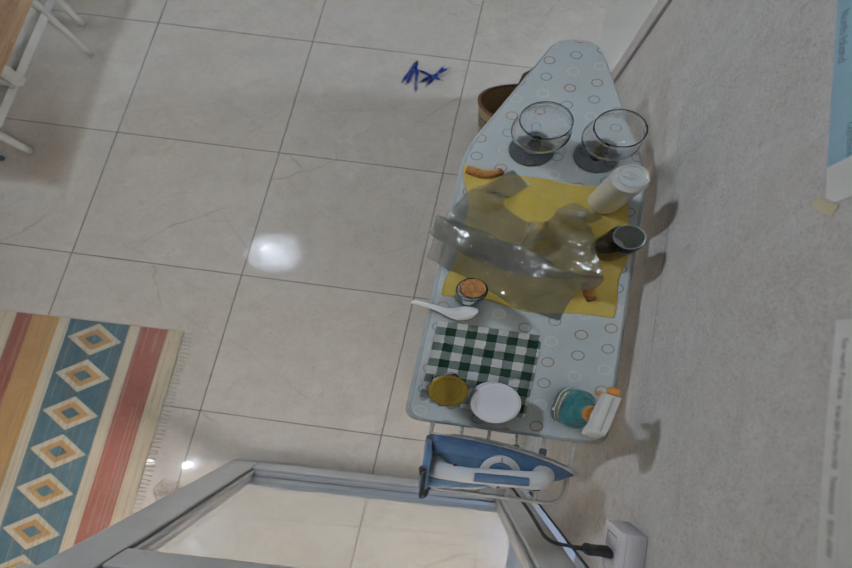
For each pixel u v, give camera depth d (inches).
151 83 82.24
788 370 23.85
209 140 80.31
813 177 25.14
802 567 20.56
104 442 70.97
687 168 39.77
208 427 71.59
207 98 81.76
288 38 84.00
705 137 37.88
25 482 69.86
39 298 75.14
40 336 73.87
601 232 42.45
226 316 74.75
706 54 41.03
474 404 37.07
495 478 33.75
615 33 84.49
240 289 75.56
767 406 24.72
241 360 73.48
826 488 19.96
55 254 76.49
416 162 79.74
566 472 37.72
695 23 44.81
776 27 31.57
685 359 33.50
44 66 82.75
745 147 32.02
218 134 80.52
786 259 25.76
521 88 45.10
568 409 35.77
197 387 72.69
